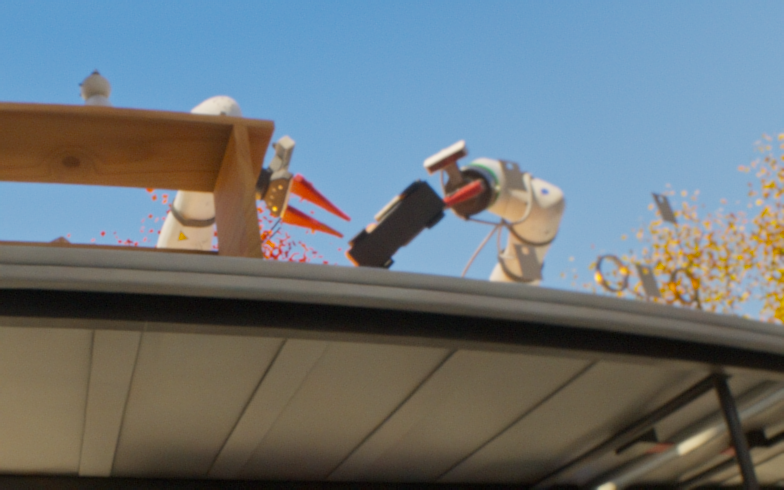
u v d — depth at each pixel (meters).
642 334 0.908
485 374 1.028
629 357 0.894
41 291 0.818
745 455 0.915
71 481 1.406
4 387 1.050
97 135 0.924
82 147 0.944
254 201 0.858
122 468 1.377
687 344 0.913
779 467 1.477
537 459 1.376
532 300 0.844
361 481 1.475
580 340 0.885
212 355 0.972
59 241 1.020
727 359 0.916
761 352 0.935
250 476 1.432
